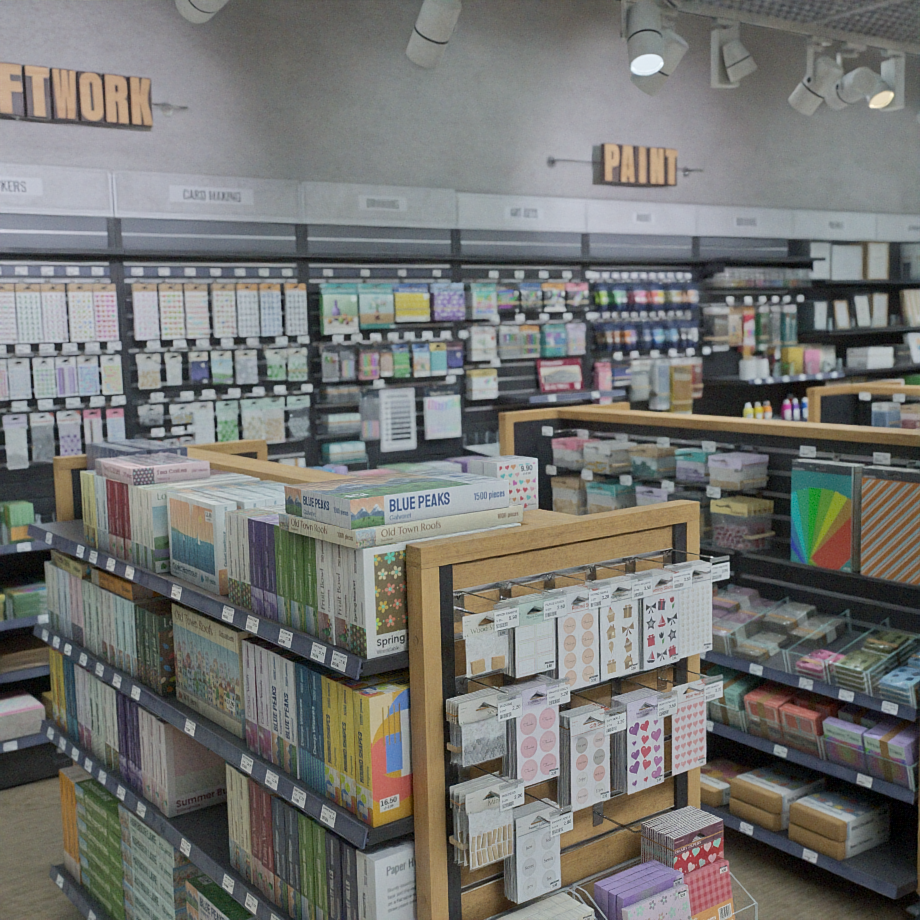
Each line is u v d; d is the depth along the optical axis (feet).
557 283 20.927
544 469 15.401
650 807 7.527
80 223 16.036
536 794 6.921
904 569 11.317
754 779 12.036
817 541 12.111
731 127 23.844
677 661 7.532
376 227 18.814
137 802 9.216
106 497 9.364
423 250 19.385
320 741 6.833
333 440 18.665
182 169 17.064
